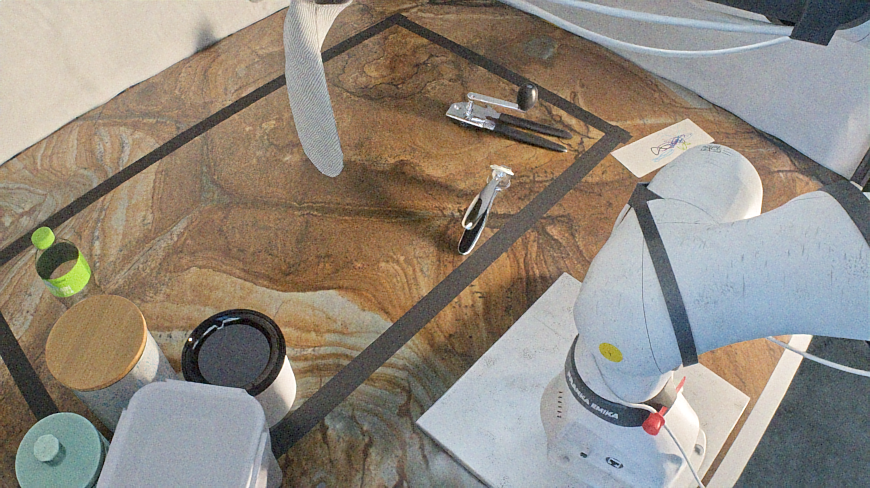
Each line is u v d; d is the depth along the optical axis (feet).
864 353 6.132
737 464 2.452
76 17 3.456
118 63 3.902
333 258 3.126
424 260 3.130
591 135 3.790
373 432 2.538
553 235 3.255
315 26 1.843
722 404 2.583
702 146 1.820
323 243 3.188
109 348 2.153
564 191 3.466
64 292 2.460
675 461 2.204
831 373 5.981
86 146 3.665
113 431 2.414
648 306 1.416
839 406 5.724
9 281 2.969
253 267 3.078
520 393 2.621
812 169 3.675
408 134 3.750
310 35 1.847
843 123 3.436
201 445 1.797
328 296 2.976
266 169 3.535
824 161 3.681
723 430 2.502
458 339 2.839
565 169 3.583
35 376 2.620
